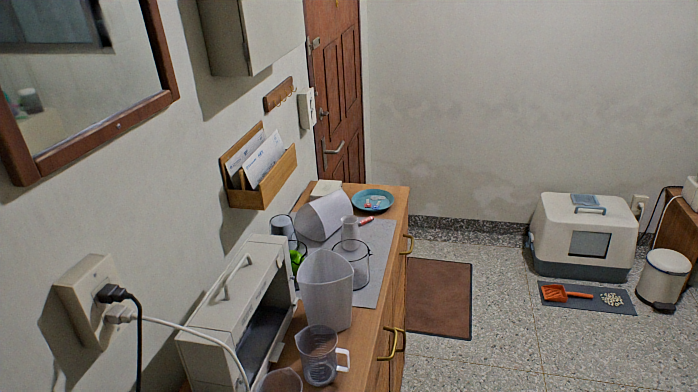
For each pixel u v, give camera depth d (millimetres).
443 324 2290
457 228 3008
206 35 895
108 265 638
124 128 672
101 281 627
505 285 2529
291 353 924
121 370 734
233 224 1084
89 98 616
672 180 2539
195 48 876
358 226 1316
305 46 1500
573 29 2270
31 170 527
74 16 583
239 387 762
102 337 636
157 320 641
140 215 753
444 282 2566
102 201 668
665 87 2310
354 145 2366
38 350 578
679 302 2351
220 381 739
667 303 2289
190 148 883
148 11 712
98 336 629
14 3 503
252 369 886
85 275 599
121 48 668
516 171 2716
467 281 2564
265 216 1273
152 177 776
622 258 2388
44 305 582
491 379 2002
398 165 2871
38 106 541
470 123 2630
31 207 554
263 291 835
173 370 879
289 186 1448
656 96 2341
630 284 2486
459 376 2024
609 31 2240
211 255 992
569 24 2263
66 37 573
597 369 2021
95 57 621
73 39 584
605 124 2467
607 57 2300
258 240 933
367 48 2533
